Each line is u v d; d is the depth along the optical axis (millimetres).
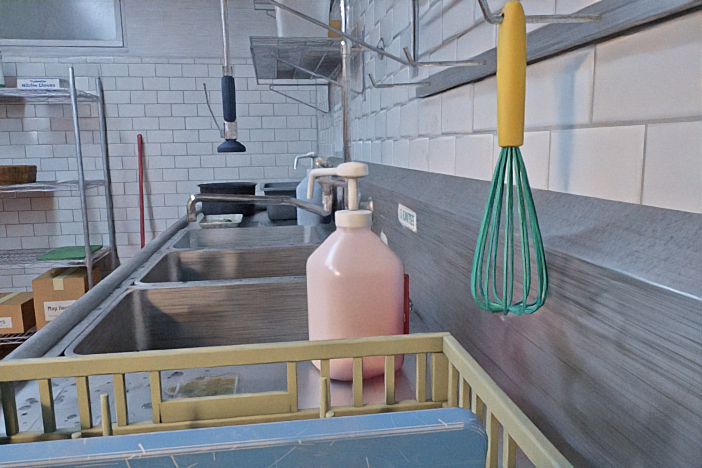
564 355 472
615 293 398
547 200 565
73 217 3245
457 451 216
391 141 1340
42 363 541
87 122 3176
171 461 198
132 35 3147
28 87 2817
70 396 684
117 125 3203
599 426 425
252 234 2046
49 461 192
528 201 467
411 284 994
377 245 721
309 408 597
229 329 1213
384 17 1369
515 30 449
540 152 603
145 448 197
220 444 200
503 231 588
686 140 391
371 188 1355
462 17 825
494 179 476
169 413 569
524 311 469
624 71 456
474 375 499
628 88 452
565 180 554
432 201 858
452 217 753
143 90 3198
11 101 3070
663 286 349
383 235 1223
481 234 483
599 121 493
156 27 3160
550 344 496
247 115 3308
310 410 592
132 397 678
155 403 565
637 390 378
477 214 677
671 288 343
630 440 388
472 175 809
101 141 3164
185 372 752
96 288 1098
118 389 558
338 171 723
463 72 800
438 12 937
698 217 375
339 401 659
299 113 3353
